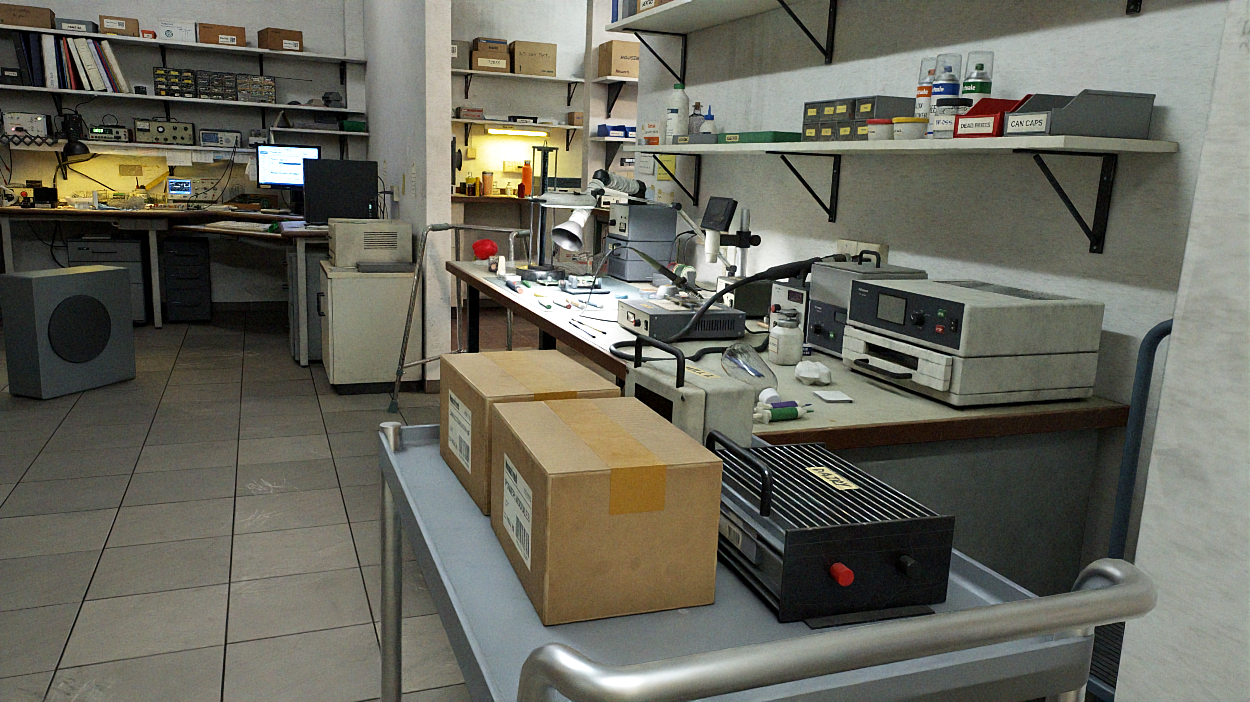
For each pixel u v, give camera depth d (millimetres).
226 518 2920
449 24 4259
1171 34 1499
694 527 704
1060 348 1541
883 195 2182
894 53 2130
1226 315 627
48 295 4132
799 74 2500
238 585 2474
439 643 2216
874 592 719
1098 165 1630
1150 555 686
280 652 2152
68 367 4262
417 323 4518
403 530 2876
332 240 4543
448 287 4498
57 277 4164
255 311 6711
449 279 4492
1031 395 1538
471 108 6825
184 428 3839
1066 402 1583
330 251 4670
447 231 4442
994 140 1533
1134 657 702
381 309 4441
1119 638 1400
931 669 605
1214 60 1436
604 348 1883
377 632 2257
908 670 600
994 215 1858
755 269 2755
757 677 479
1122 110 1487
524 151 7225
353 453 3600
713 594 722
